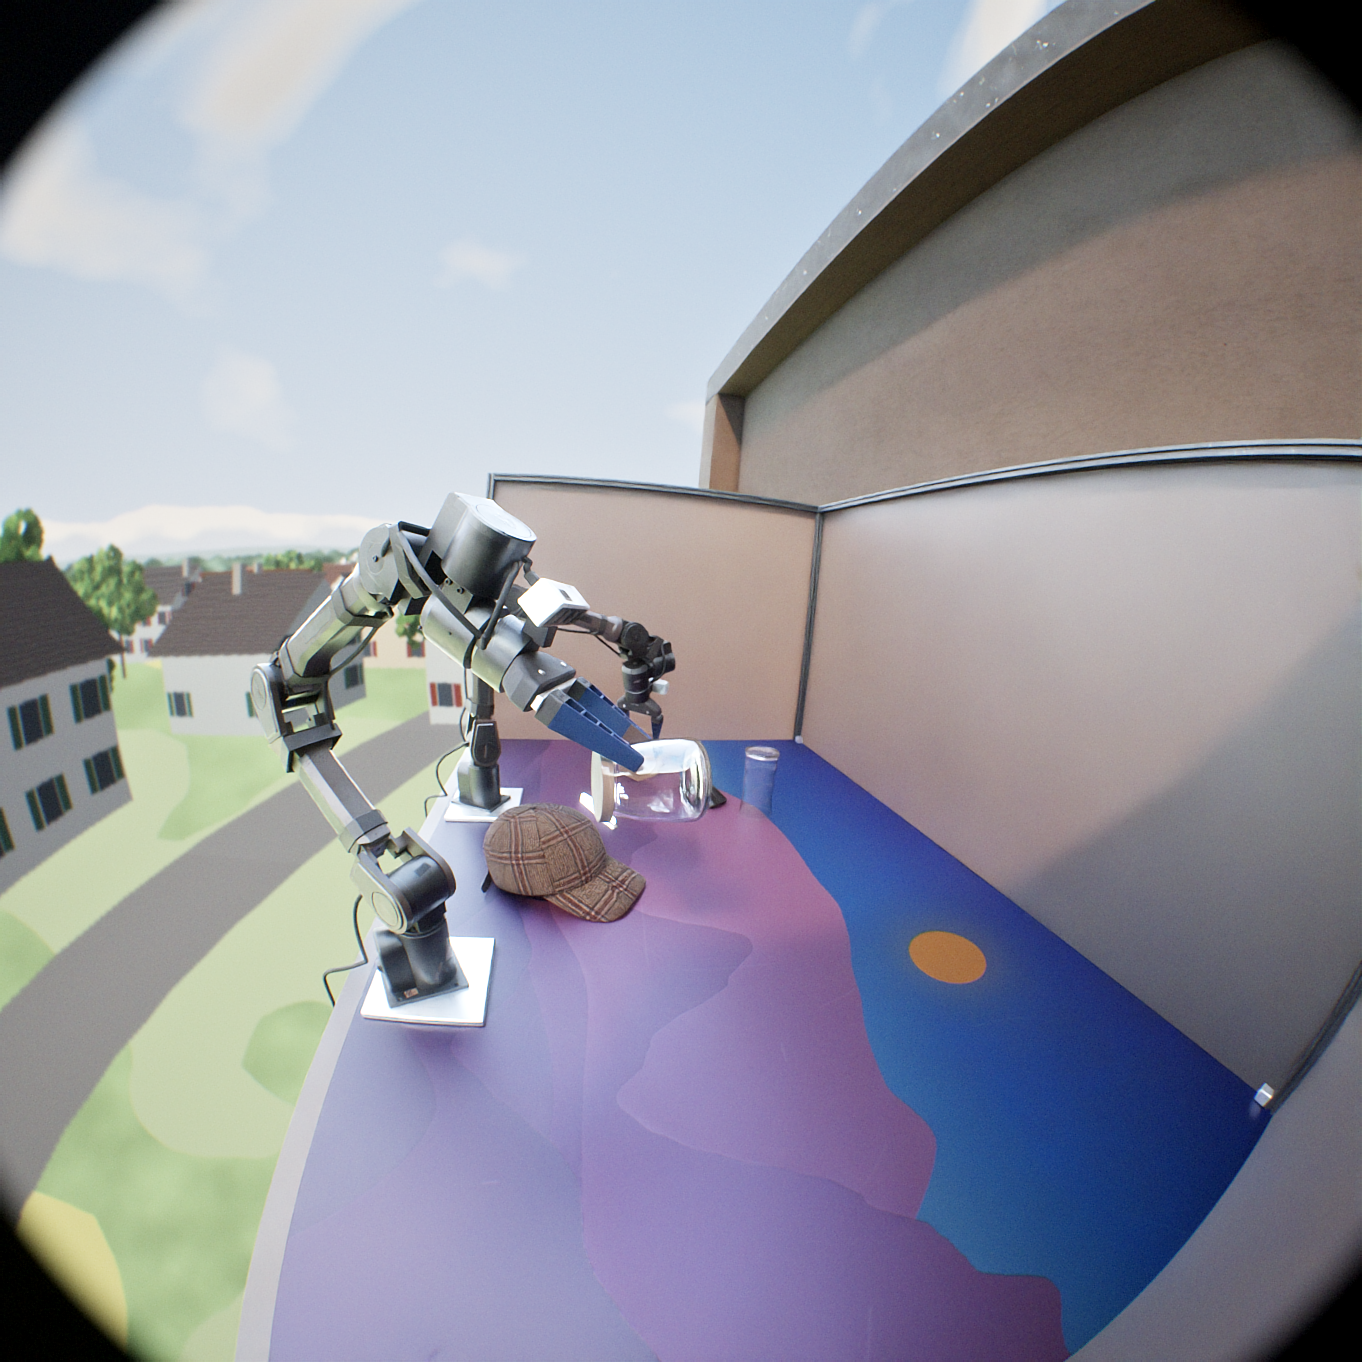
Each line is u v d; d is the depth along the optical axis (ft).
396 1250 0.571
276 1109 16.638
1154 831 1.585
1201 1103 0.830
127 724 16.219
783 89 19.768
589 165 22.898
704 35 15.070
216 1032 16.215
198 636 20.639
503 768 3.778
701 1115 1.200
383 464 28.917
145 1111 9.026
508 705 4.418
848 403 5.241
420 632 34.358
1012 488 2.427
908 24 12.713
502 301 28.273
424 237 21.538
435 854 1.582
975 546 2.770
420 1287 0.495
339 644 1.413
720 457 9.180
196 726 20.754
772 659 4.984
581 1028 1.506
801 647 5.036
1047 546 2.224
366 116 12.039
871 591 3.940
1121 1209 0.606
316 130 10.742
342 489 27.337
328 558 27.861
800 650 5.041
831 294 4.916
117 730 15.553
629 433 39.579
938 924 2.208
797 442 6.676
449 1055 1.266
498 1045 1.360
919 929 2.175
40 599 10.075
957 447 3.568
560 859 2.179
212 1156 10.955
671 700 4.811
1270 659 1.093
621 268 30.649
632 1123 1.149
